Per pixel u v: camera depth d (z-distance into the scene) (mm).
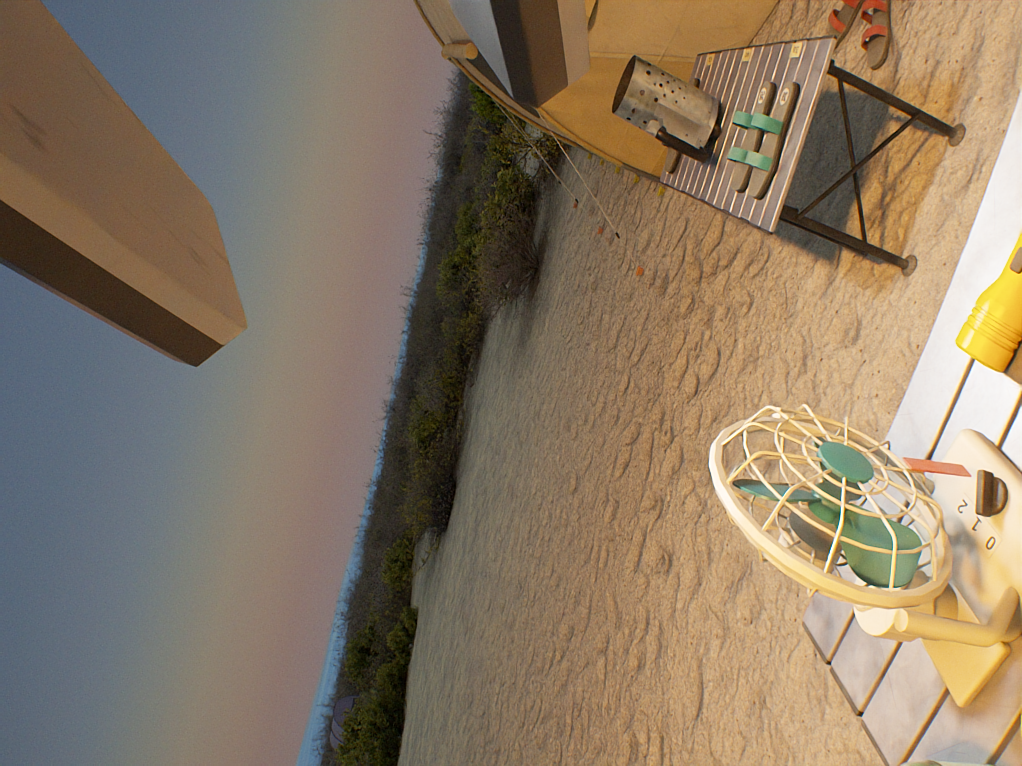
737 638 1966
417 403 15032
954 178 1430
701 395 2562
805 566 368
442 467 11693
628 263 3871
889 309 1589
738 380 2296
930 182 1512
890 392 1531
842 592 360
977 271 528
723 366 2429
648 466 2943
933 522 426
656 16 2799
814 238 1991
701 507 2375
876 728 537
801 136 1364
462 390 12707
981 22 1398
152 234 58
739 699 1881
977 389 507
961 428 517
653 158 3427
